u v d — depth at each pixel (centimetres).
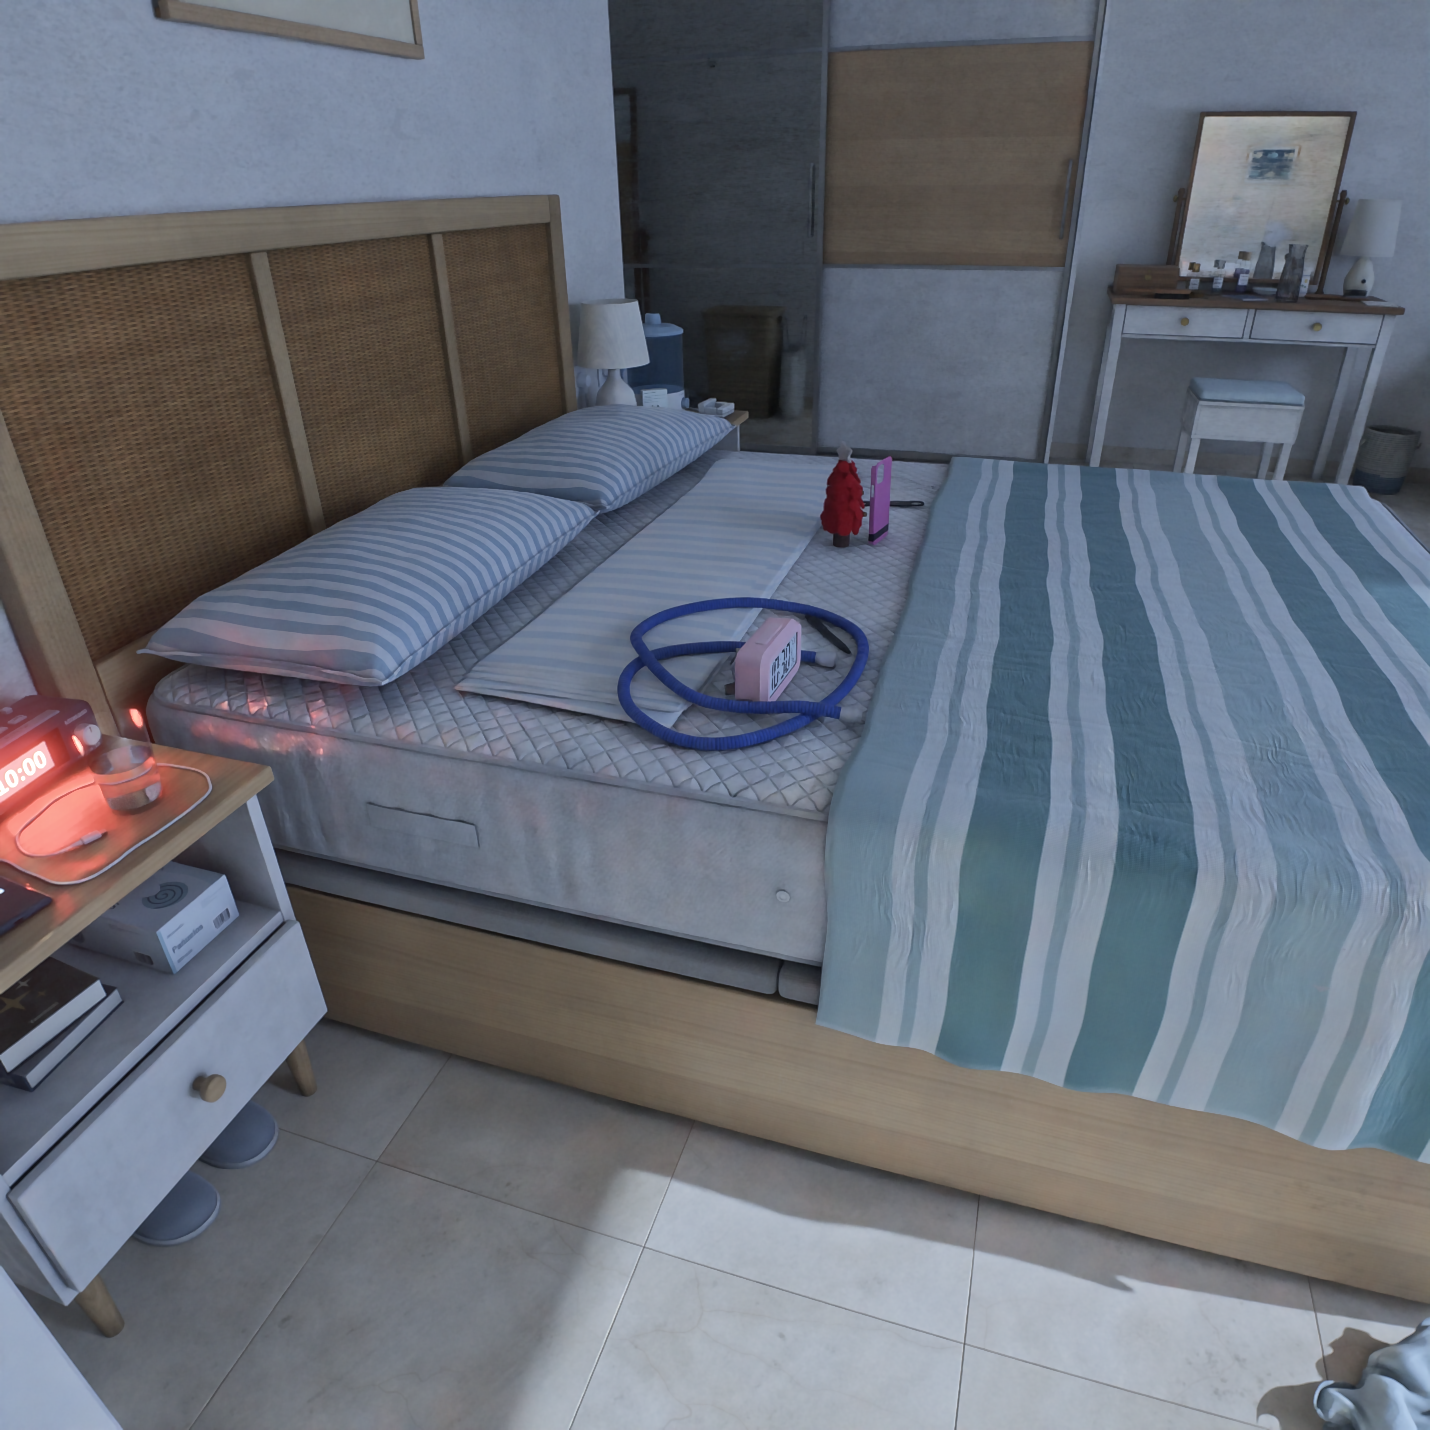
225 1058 114.4
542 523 156.0
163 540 135.5
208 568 144.1
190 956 115.4
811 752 109.8
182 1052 107.6
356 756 117.6
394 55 167.8
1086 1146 109.9
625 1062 129.3
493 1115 135.7
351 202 166.3
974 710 116.6
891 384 401.6
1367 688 119.6
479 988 131.5
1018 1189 117.1
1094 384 427.3
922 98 348.0
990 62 335.9
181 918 113.2
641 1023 124.2
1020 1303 110.8
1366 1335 105.7
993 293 372.5
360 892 129.6
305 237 150.7
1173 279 370.6
